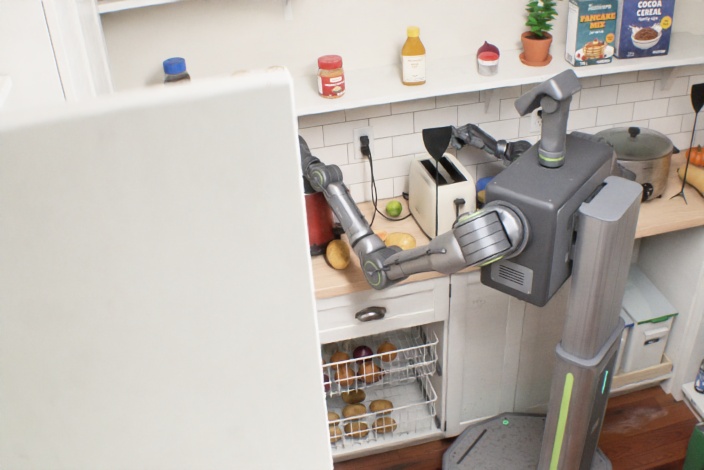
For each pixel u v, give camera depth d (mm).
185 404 434
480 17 2373
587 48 2277
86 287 376
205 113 340
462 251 1699
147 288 385
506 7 2372
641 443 2801
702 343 2791
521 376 2688
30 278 366
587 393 1941
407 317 2409
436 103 2501
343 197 2148
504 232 1690
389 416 2868
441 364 2615
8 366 392
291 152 361
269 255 390
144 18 2146
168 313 396
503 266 1818
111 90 1921
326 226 2378
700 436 2445
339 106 2177
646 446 2786
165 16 2157
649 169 2451
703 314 2698
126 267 375
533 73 2279
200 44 2227
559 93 1643
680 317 2816
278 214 378
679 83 2666
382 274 2019
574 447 2063
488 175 2704
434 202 2335
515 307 2492
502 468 2453
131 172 348
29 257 360
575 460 2100
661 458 2730
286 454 476
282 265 396
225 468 472
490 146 2427
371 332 2410
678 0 2485
